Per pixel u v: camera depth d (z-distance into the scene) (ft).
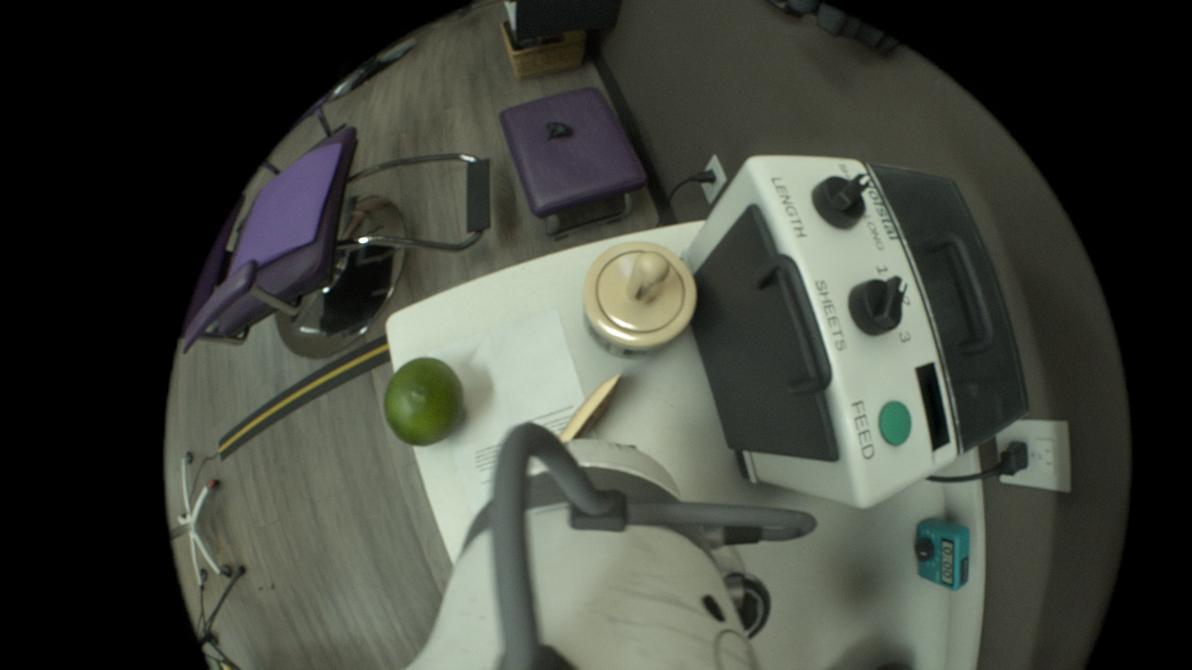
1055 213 0.468
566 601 0.218
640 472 0.393
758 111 1.699
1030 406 0.954
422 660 0.234
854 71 0.933
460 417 1.071
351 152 2.032
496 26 3.184
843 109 1.165
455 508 1.198
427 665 0.220
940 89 0.596
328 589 3.495
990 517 1.267
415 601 3.669
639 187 3.068
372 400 3.500
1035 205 0.563
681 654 0.200
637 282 0.845
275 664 3.337
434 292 3.533
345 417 3.458
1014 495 1.114
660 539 0.304
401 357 1.143
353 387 3.455
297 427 3.354
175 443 2.743
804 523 0.380
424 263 3.490
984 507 1.296
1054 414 0.843
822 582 1.397
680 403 1.282
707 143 2.384
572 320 1.219
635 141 3.608
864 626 1.445
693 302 0.995
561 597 0.221
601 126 2.886
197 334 1.204
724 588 0.324
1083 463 0.727
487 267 3.599
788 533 0.517
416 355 1.151
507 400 1.202
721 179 2.427
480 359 1.182
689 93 2.217
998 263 0.884
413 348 1.148
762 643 1.376
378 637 3.613
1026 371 0.933
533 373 1.209
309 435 3.389
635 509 0.302
